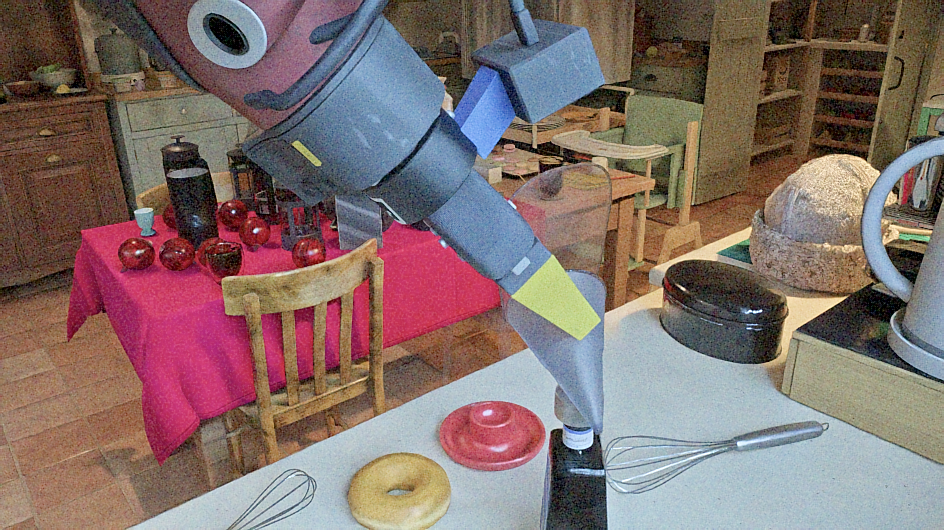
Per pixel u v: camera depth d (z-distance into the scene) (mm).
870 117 5245
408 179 357
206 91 341
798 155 5593
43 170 3364
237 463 2128
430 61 4573
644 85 4447
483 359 2764
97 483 2134
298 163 362
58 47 3647
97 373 2737
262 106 320
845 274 1121
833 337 818
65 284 3564
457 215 359
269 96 310
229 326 1563
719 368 942
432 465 715
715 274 1008
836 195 1117
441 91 356
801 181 1138
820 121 5523
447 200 368
